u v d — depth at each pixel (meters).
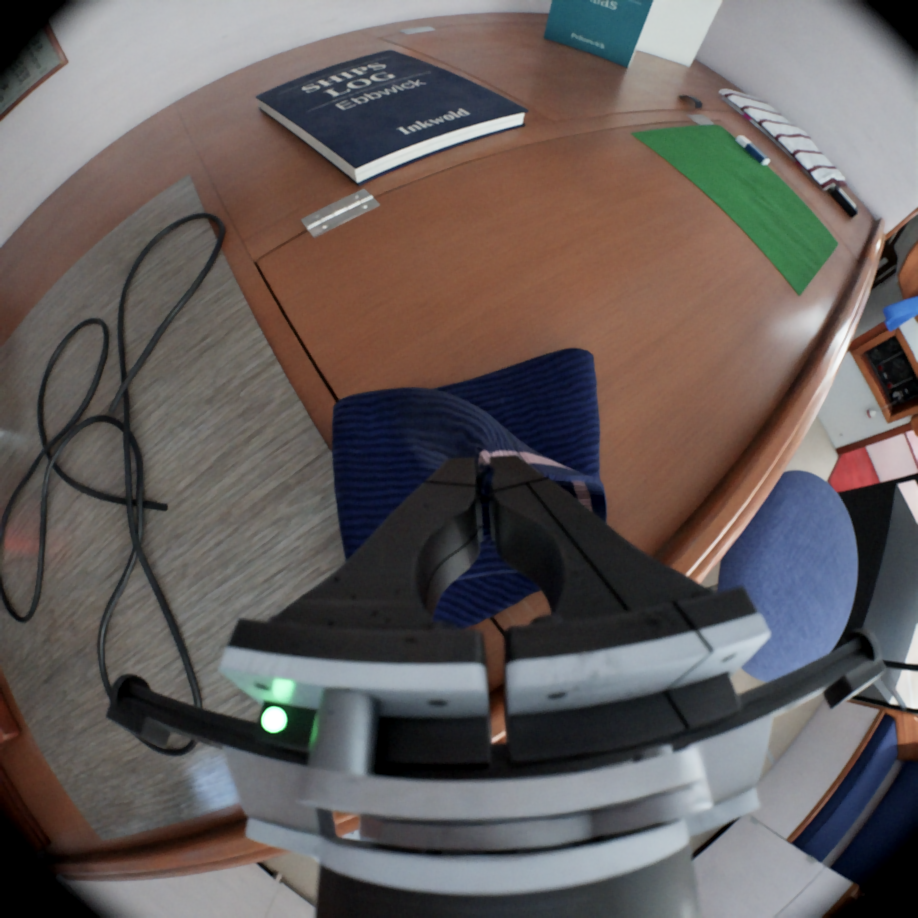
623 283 0.245
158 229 0.231
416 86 0.276
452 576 0.099
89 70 0.152
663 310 0.243
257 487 0.189
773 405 0.233
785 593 0.430
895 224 0.366
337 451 0.178
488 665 0.179
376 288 0.228
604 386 0.222
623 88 0.353
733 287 0.259
